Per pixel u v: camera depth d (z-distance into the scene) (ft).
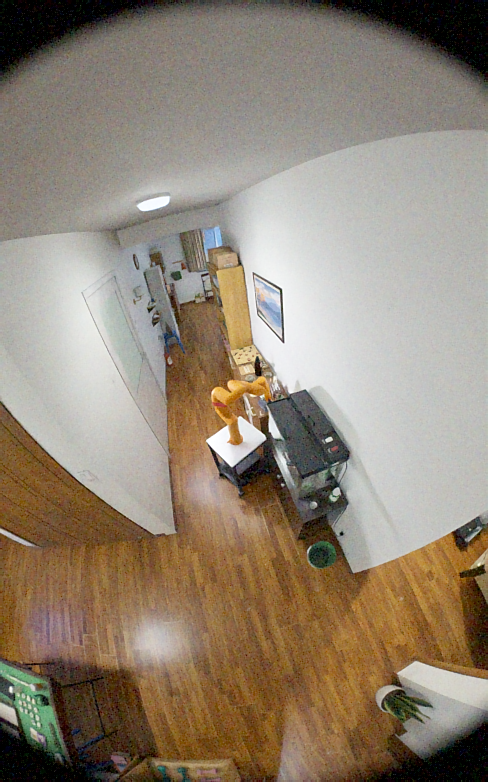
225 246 8.653
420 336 1.929
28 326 2.463
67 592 4.904
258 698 2.659
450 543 4.634
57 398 3.018
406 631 3.223
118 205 3.209
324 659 3.309
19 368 2.209
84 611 4.492
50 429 2.931
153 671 3.275
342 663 3.093
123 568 5.806
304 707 2.257
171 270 20.427
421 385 2.099
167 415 10.976
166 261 19.687
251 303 8.290
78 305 4.189
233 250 8.295
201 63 0.309
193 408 11.092
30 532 5.079
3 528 4.594
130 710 2.072
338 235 2.564
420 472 2.319
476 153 0.448
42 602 4.386
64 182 1.217
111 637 3.962
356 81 0.367
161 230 8.405
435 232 1.249
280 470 5.439
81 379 3.928
